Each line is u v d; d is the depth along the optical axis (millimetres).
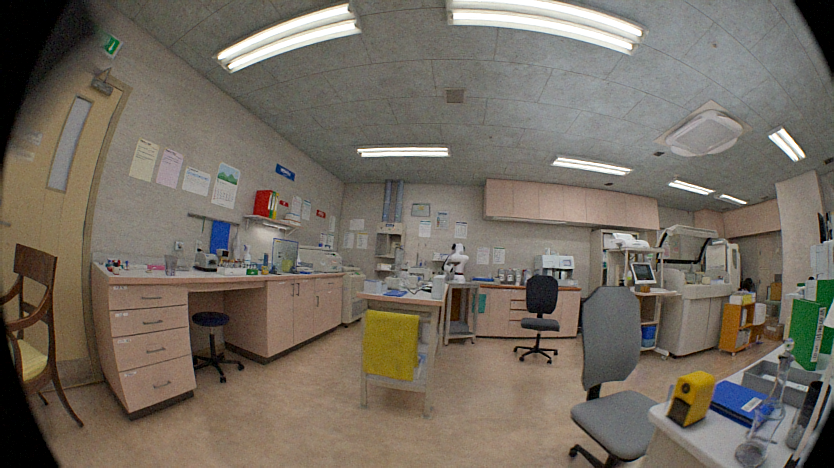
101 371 483
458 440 1171
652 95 1293
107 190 673
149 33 574
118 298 543
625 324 924
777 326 1000
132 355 564
